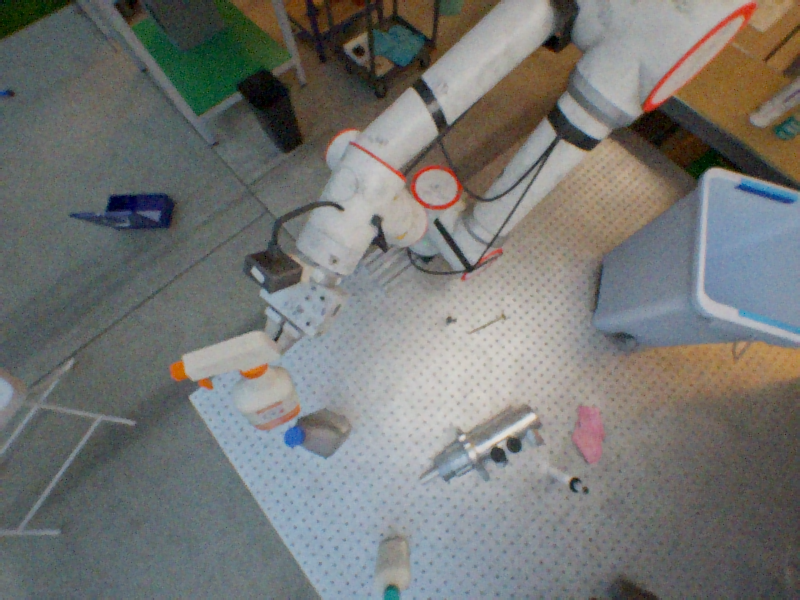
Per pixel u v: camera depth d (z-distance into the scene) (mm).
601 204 953
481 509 723
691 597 678
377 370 808
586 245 914
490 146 2115
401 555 629
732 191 602
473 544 703
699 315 570
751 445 767
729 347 835
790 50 1310
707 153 1729
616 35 341
